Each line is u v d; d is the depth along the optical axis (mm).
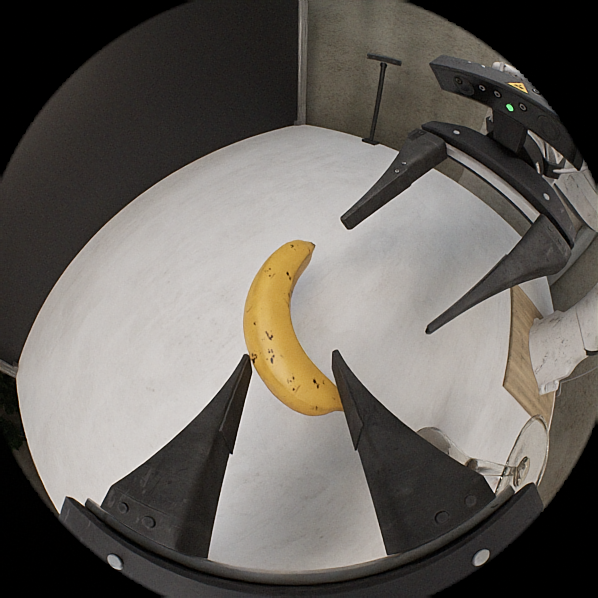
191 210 364
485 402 182
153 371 211
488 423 165
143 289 271
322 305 259
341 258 296
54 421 126
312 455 174
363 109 631
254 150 526
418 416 188
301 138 592
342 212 351
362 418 73
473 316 250
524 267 59
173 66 178
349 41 290
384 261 295
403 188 132
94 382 190
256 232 322
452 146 97
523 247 59
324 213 348
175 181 450
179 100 302
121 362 212
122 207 410
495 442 145
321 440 183
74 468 94
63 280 292
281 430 188
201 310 254
